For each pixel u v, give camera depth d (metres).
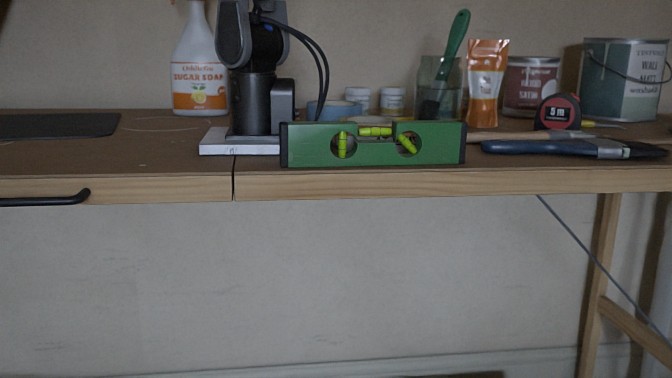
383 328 1.382
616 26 1.258
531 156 0.744
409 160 0.678
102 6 1.097
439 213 1.320
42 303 1.241
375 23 1.180
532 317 1.436
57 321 1.257
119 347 1.296
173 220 1.233
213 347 1.330
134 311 1.277
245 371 1.349
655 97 1.075
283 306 1.327
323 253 1.305
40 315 1.248
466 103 1.102
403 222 1.313
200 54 1.013
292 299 1.325
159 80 1.149
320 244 1.298
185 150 0.740
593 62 1.089
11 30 1.085
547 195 1.347
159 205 1.219
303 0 1.147
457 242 1.347
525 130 0.955
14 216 1.181
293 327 1.346
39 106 1.130
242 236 1.265
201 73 1.019
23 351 1.265
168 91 1.158
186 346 1.319
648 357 1.400
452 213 1.324
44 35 1.096
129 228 1.224
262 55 0.727
